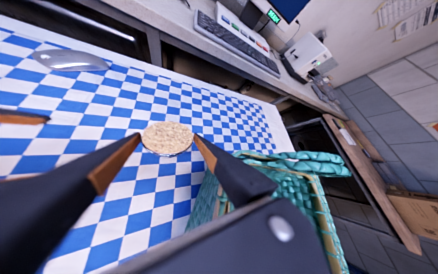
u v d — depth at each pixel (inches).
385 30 26.55
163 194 7.98
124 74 10.53
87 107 8.01
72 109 7.55
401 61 35.06
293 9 15.97
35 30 8.53
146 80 11.43
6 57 7.07
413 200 22.83
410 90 33.20
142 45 13.91
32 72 7.37
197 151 10.77
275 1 15.03
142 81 11.15
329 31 26.09
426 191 29.67
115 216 6.42
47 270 4.81
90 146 7.19
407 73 33.92
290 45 28.92
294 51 23.59
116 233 6.17
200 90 14.90
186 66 33.61
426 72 31.32
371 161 35.58
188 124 11.62
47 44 8.49
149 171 8.17
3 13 9.16
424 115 30.95
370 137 39.00
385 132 36.35
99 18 10.52
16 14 9.27
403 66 34.65
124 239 6.22
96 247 5.66
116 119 8.58
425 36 28.53
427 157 30.01
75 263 5.19
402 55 33.99
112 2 8.45
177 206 8.08
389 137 35.58
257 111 20.09
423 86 31.50
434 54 30.59
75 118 7.43
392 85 36.08
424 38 29.05
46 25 10.09
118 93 9.50
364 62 35.88
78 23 10.08
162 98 11.44
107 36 11.23
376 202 25.23
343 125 39.01
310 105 30.67
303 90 24.56
